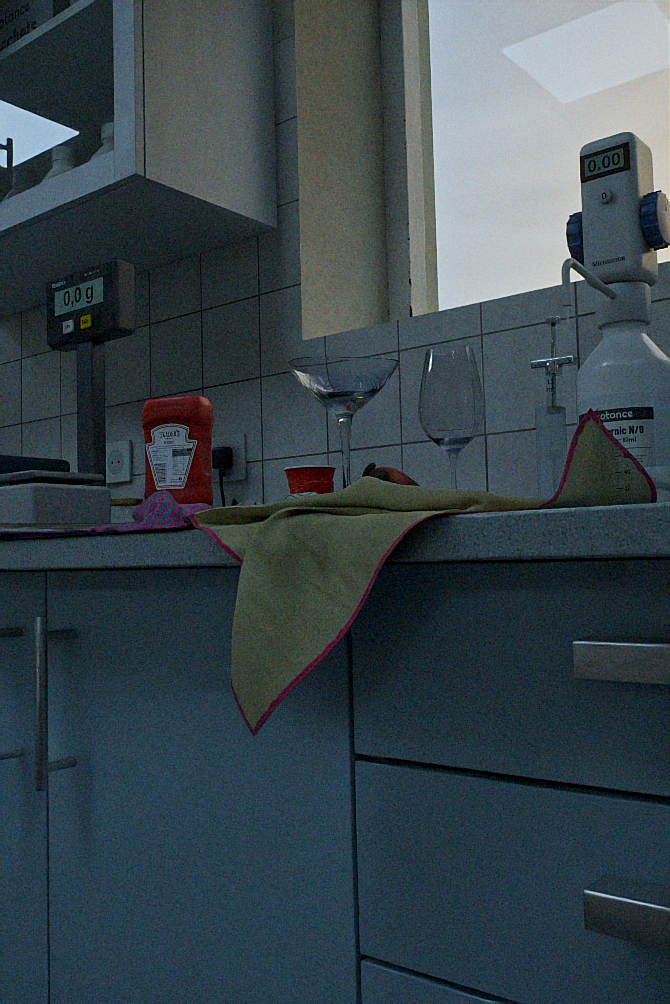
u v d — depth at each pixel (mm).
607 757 591
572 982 601
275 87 1672
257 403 1674
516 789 630
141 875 866
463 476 1401
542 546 559
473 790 650
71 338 1538
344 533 647
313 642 645
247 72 1617
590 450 639
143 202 1519
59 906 943
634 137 919
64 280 1555
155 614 866
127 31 1432
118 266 1479
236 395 1708
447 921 660
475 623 654
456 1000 653
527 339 1342
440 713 669
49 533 1050
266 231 1668
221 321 1739
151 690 866
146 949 858
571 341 1299
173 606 851
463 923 652
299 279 1621
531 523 564
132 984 869
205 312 1767
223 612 810
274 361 1651
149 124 1433
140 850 868
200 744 823
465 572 660
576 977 599
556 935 608
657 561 575
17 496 1379
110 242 1704
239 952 785
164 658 856
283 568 669
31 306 2112
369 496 679
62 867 942
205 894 813
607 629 594
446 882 662
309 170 1655
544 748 618
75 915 926
